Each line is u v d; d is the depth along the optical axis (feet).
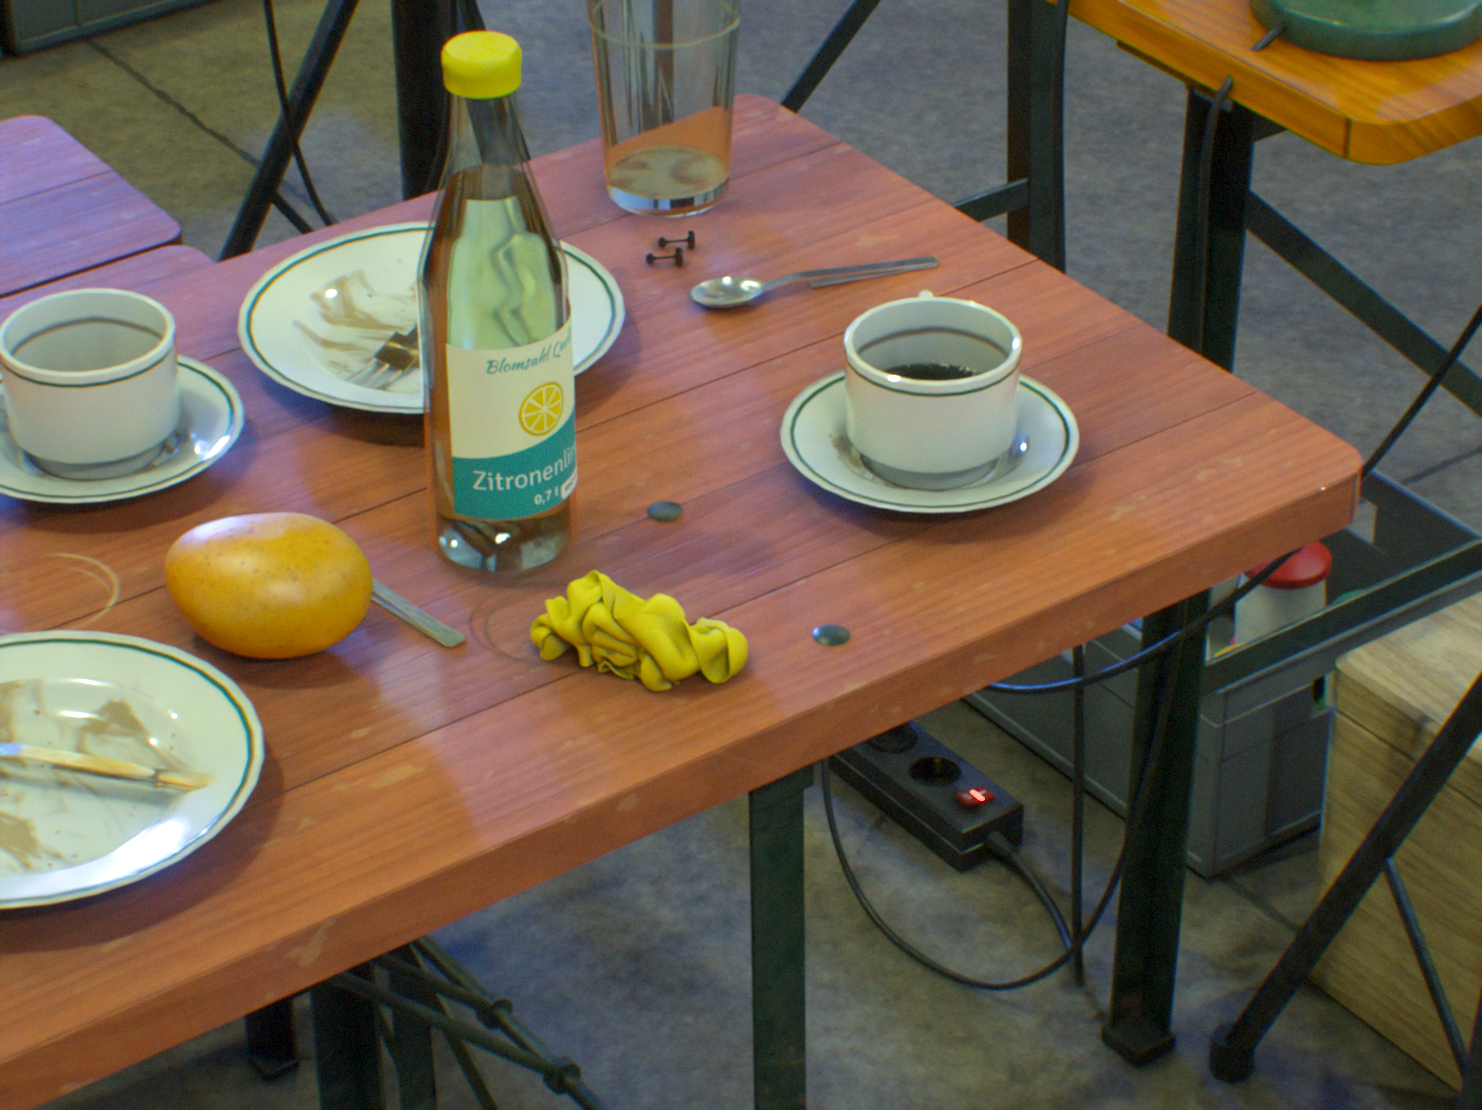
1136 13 7.275
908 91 12.741
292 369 6.014
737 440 5.936
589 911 9.037
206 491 5.817
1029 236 10.295
